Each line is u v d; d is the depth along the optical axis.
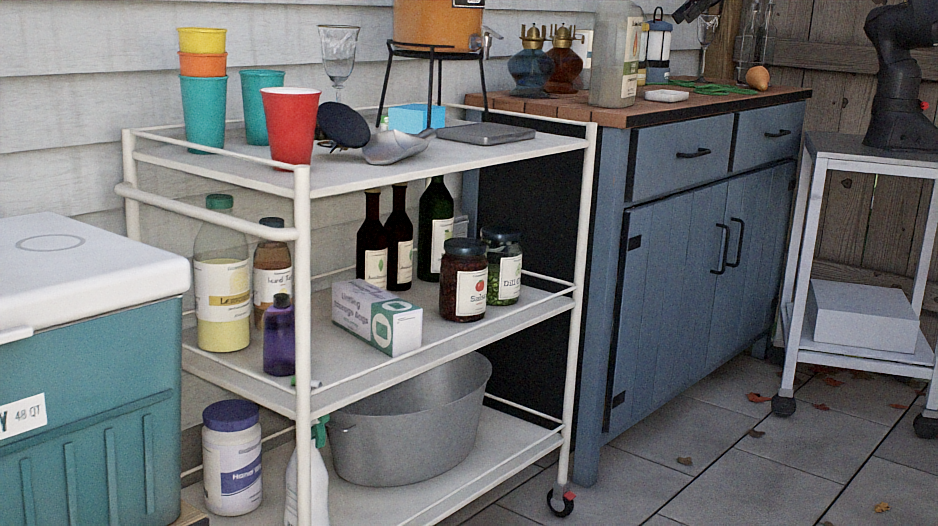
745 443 2.514
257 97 1.588
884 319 2.595
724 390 2.855
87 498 1.174
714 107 2.324
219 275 1.549
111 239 1.271
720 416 2.673
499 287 1.890
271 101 1.368
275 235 1.280
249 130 1.615
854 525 2.138
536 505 2.158
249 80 1.581
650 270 2.218
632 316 2.193
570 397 2.026
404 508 1.744
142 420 1.213
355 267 2.017
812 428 2.623
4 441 1.064
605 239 2.073
